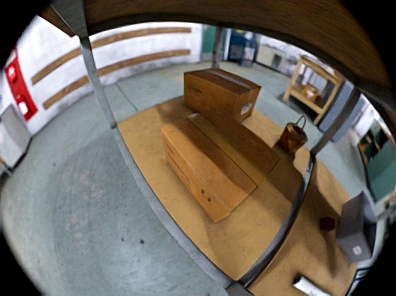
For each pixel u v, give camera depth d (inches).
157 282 14.13
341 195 15.19
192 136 13.61
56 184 22.46
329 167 32.89
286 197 16.38
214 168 11.25
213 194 9.78
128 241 18.78
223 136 13.78
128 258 16.44
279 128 27.61
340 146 43.48
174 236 13.50
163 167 19.03
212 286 14.24
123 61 61.70
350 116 28.51
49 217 15.42
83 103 52.96
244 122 27.51
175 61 89.75
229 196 9.66
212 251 11.95
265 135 25.29
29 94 20.20
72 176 25.48
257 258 10.97
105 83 64.13
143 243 19.09
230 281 9.61
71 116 44.91
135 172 18.84
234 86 20.17
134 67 71.42
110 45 47.74
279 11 5.26
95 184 25.47
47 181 21.91
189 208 15.39
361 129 62.25
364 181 26.37
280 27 10.88
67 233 15.33
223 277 10.07
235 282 9.19
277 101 61.74
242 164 11.55
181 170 14.45
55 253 9.77
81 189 23.78
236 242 12.62
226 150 12.53
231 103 19.94
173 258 17.89
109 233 18.93
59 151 30.34
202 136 13.69
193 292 13.29
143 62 73.16
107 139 35.35
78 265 11.23
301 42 12.33
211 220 14.50
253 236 13.00
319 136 45.45
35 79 19.48
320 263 7.57
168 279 14.87
